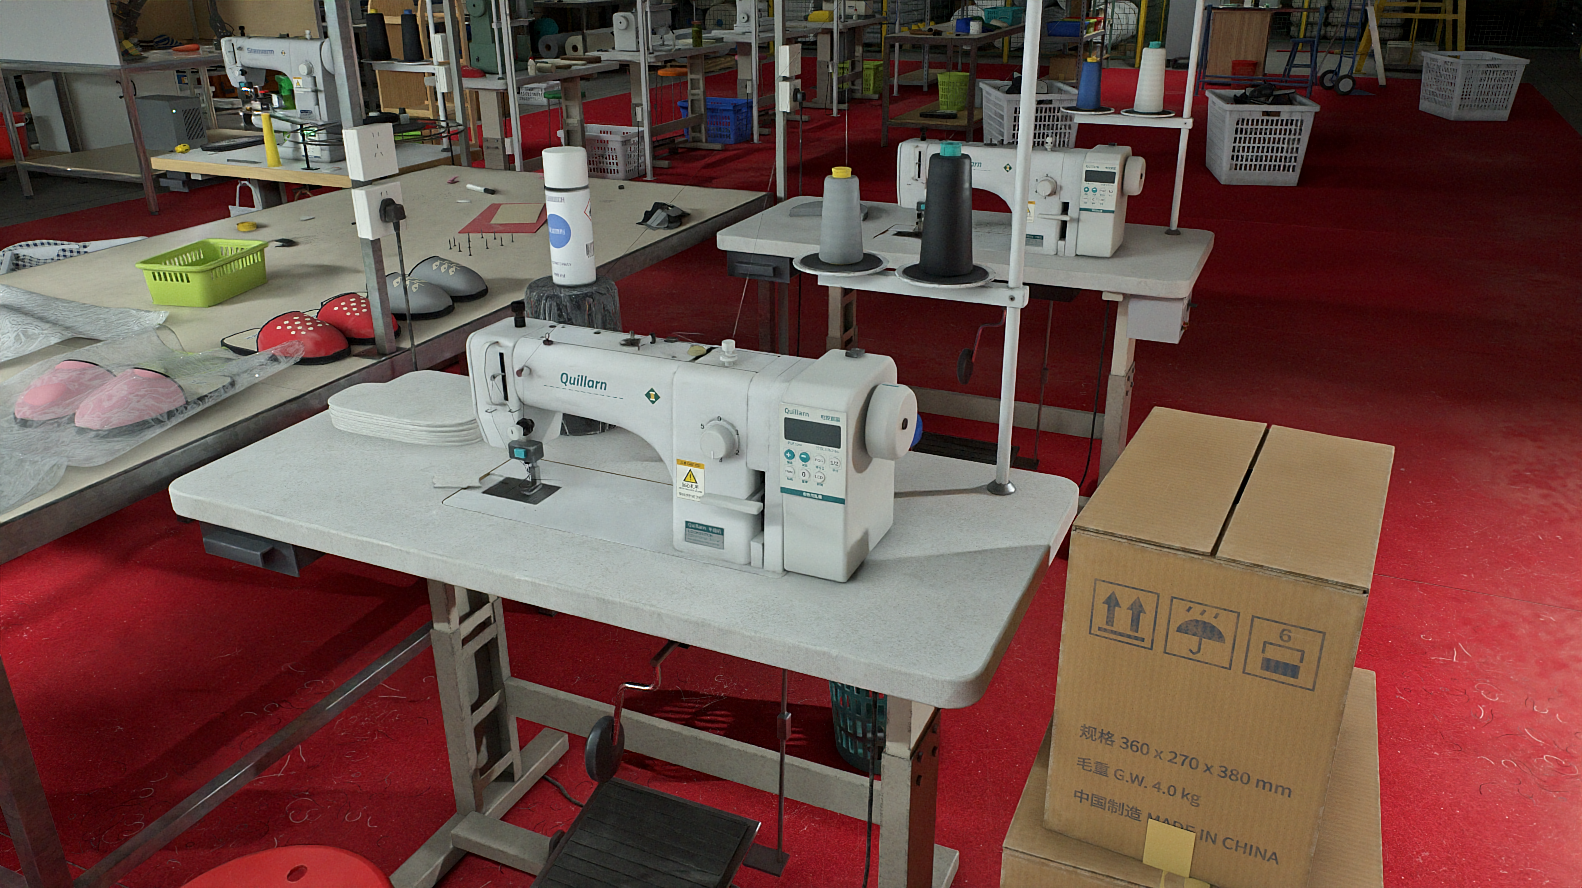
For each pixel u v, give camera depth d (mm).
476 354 1539
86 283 2628
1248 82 11418
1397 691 2486
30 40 6739
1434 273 5528
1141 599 1153
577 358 1478
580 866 1882
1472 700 2455
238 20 7979
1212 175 7795
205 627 2743
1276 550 1109
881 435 1346
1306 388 4141
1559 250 5914
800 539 1400
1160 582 1137
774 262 3066
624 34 7938
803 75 13517
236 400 1956
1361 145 8863
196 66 6936
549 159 1717
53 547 3108
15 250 4441
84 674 2570
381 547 1519
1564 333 4693
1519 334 4684
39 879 1671
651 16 8104
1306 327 4782
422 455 1769
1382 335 4682
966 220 1517
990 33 8752
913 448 3359
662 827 1924
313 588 2905
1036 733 2362
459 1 8464
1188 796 1206
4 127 7385
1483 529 3157
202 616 2787
